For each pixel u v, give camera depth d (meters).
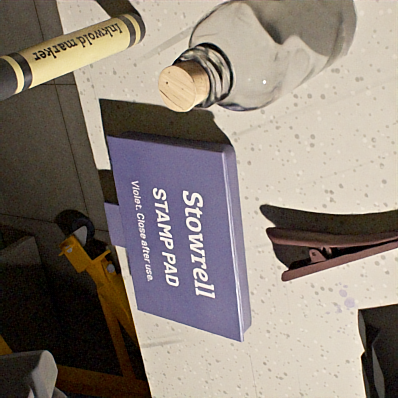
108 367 2.159
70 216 1.956
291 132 0.331
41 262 2.127
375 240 0.320
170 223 0.380
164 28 0.347
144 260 0.404
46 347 2.152
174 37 0.346
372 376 0.101
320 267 0.341
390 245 0.317
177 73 0.224
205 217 0.363
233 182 0.354
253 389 0.421
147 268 0.406
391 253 0.328
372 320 0.096
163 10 0.343
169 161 0.361
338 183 0.328
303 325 0.377
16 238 2.148
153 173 0.371
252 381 0.418
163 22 0.346
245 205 0.365
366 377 0.102
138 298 0.421
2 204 2.115
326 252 0.346
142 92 0.372
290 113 0.327
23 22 1.742
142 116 0.380
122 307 1.824
